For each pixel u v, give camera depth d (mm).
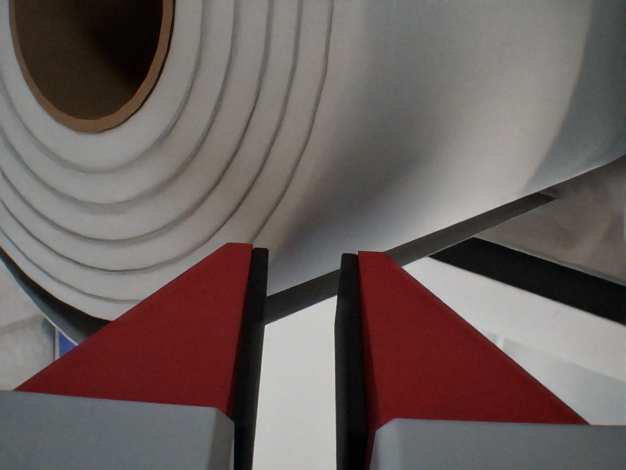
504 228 326
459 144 140
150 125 131
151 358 79
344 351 91
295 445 538
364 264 103
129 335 82
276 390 503
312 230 120
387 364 81
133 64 167
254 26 115
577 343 347
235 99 120
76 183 145
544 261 457
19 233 158
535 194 308
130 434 62
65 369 76
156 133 131
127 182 137
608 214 299
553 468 61
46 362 520
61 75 153
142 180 134
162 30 126
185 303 90
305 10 109
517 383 78
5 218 160
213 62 121
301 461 550
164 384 75
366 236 140
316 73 110
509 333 366
